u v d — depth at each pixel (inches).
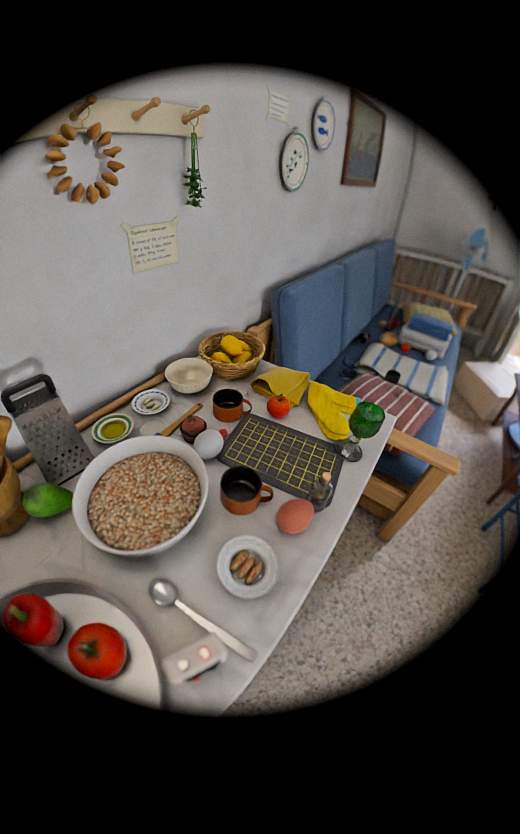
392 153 69.70
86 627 13.54
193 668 10.47
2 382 21.28
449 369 64.64
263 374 32.93
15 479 19.00
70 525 20.55
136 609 16.41
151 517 19.16
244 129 29.05
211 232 32.41
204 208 30.06
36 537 19.60
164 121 21.47
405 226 101.09
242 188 33.08
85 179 19.75
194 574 18.25
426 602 40.37
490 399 71.22
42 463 21.30
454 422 73.43
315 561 18.90
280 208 40.77
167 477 21.67
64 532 20.08
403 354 69.74
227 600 17.02
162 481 21.37
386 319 85.84
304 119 35.87
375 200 72.56
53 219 19.37
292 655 36.17
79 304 23.96
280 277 49.14
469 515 52.10
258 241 40.05
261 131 31.07
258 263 42.31
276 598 17.10
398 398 49.24
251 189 34.34
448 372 63.49
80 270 22.76
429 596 41.07
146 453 23.55
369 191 66.43
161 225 26.86
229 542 19.12
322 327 53.84
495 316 90.32
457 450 65.71
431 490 38.11
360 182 57.76
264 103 29.20
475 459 63.30
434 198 89.76
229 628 15.75
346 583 43.98
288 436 27.84
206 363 33.94
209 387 33.96
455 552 46.51
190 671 10.38
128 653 14.33
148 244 26.69
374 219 78.06
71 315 23.80
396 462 44.21
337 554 47.87
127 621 15.74
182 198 27.35
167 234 27.86
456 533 49.41
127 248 25.25
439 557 46.15
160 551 17.50
